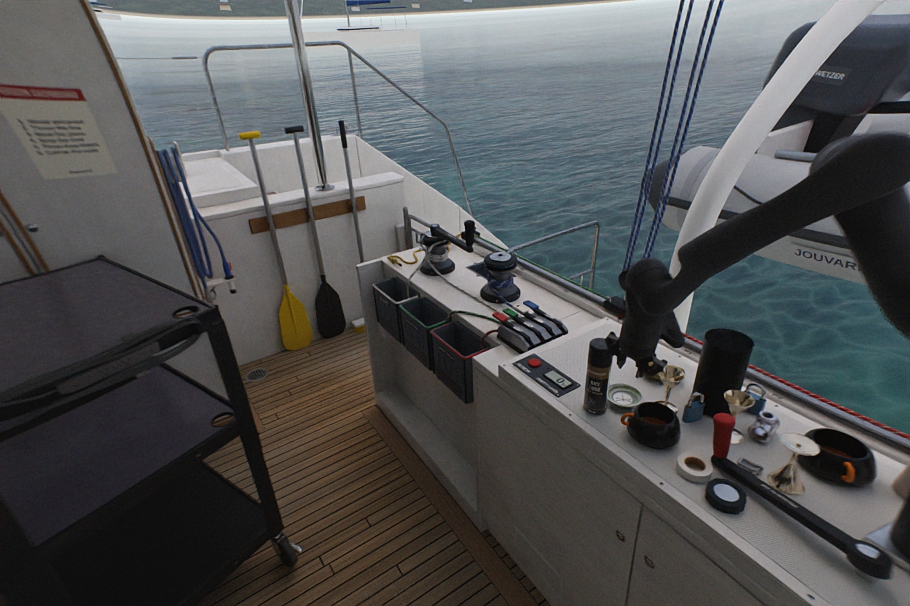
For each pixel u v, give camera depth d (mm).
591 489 1310
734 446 1206
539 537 1618
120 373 1267
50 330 1379
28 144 1778
